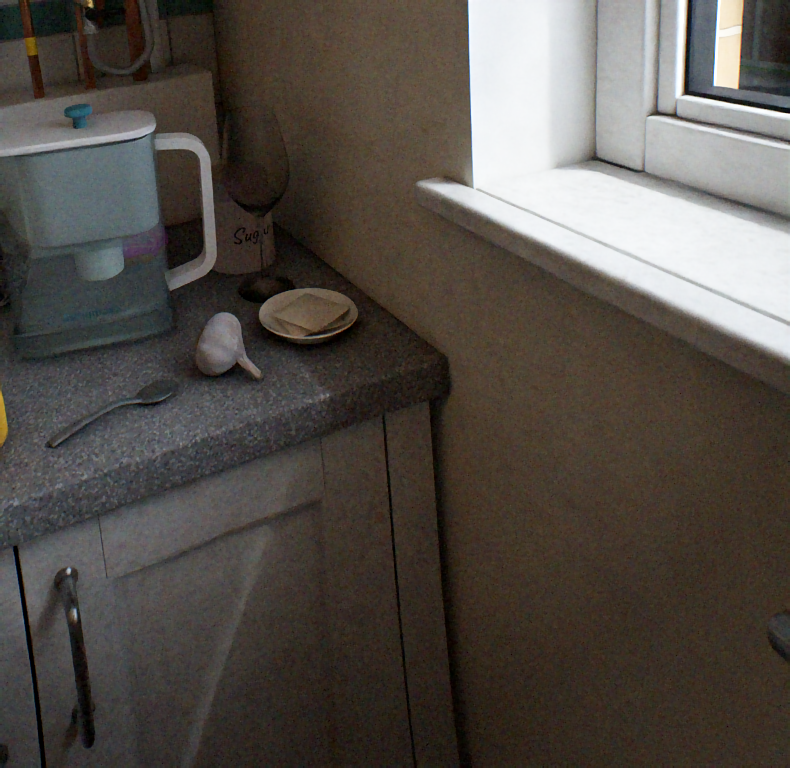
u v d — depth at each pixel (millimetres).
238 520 773
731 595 557
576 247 583
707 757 619
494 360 739
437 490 883
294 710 837
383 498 829
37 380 846
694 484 559
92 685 749
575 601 702
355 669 855
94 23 1077
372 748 879
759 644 551
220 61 1299
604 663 688
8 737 728
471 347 769
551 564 721
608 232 602
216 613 784
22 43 1189
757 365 457
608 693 693
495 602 819
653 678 642
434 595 876
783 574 520
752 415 508
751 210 618
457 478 839
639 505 609
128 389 811
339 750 875
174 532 750
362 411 784
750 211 617
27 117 1109
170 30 1264
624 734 690
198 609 776
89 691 697
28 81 1202
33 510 682
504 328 716
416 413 825
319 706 853
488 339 741
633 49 694
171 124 1185
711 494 549
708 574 569
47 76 1210
